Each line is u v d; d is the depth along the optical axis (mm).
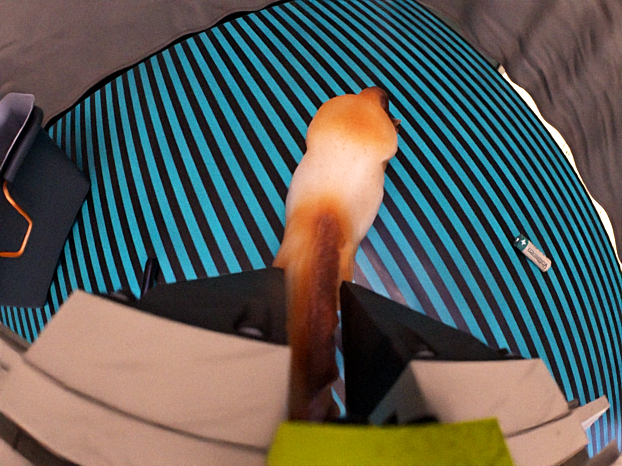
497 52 325
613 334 216
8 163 144
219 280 80
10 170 147
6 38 149
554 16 192
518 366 53
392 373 57
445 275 249
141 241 261
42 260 224
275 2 407
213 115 302
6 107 170
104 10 234
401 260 254
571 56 211
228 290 74
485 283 246
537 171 281
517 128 299
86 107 321
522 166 283
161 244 260
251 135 293
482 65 332
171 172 282
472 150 287
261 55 330
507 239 258
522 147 291
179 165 284
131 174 283
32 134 159
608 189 239
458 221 264
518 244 245
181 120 302
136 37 304
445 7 356
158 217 268
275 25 351
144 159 288
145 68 335
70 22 218
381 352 67
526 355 222
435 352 61
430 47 339
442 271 250
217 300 66
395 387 54
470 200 270
